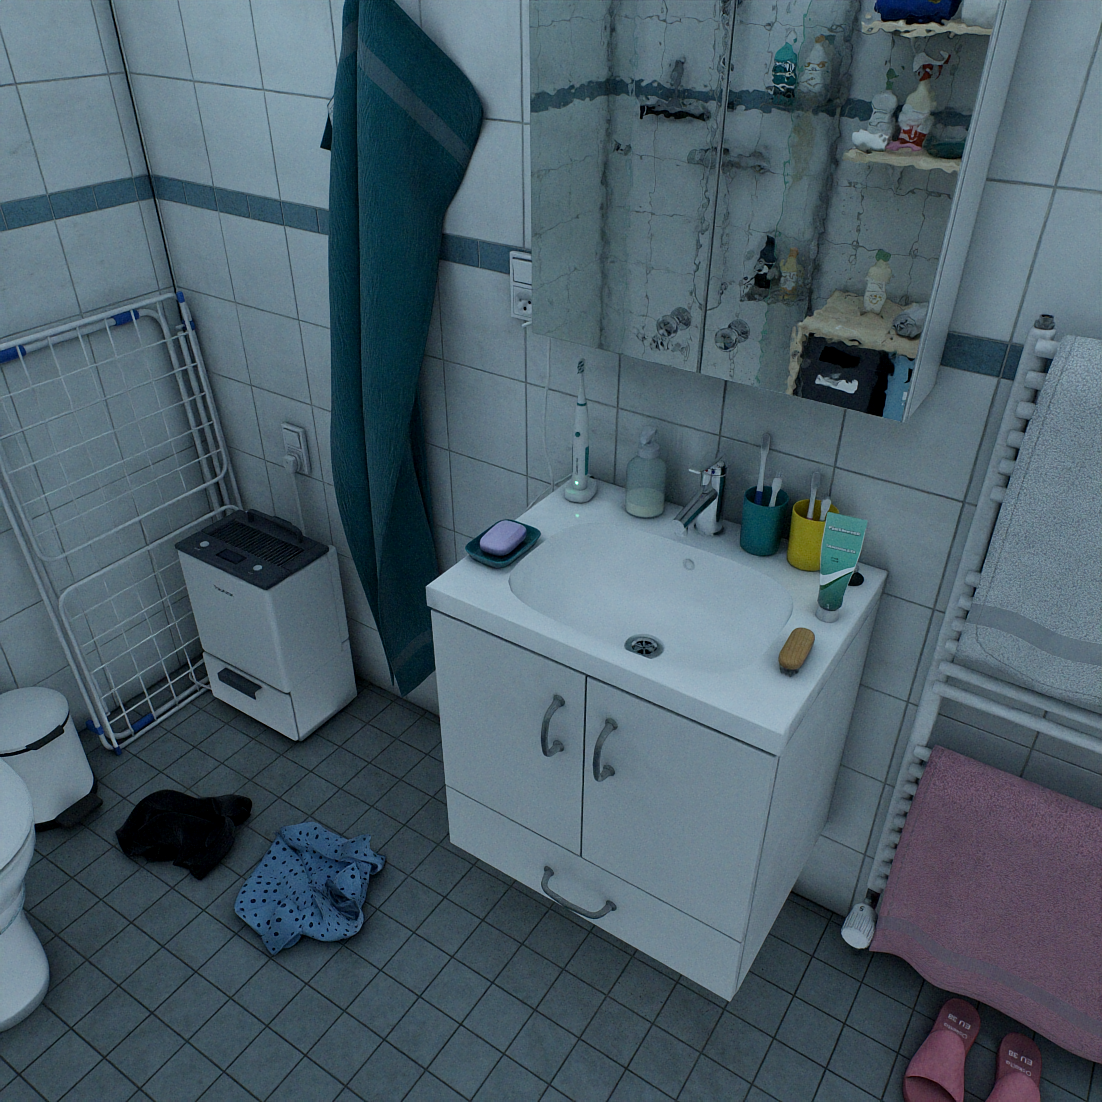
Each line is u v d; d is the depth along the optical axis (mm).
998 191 1205
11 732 2018
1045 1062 1730
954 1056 1665
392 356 1743
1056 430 1189
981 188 1197
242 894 1982
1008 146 1177
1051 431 1193
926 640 1562
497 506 1977
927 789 1553
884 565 1540
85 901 1995
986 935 1631
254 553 2222
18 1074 1700
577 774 1504
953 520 1440
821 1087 1688
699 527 1621
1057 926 1542
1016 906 1572
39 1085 1683
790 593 1481
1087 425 1166
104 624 2367
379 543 1947
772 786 1297
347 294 1745
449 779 1723
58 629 2141
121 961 1881
